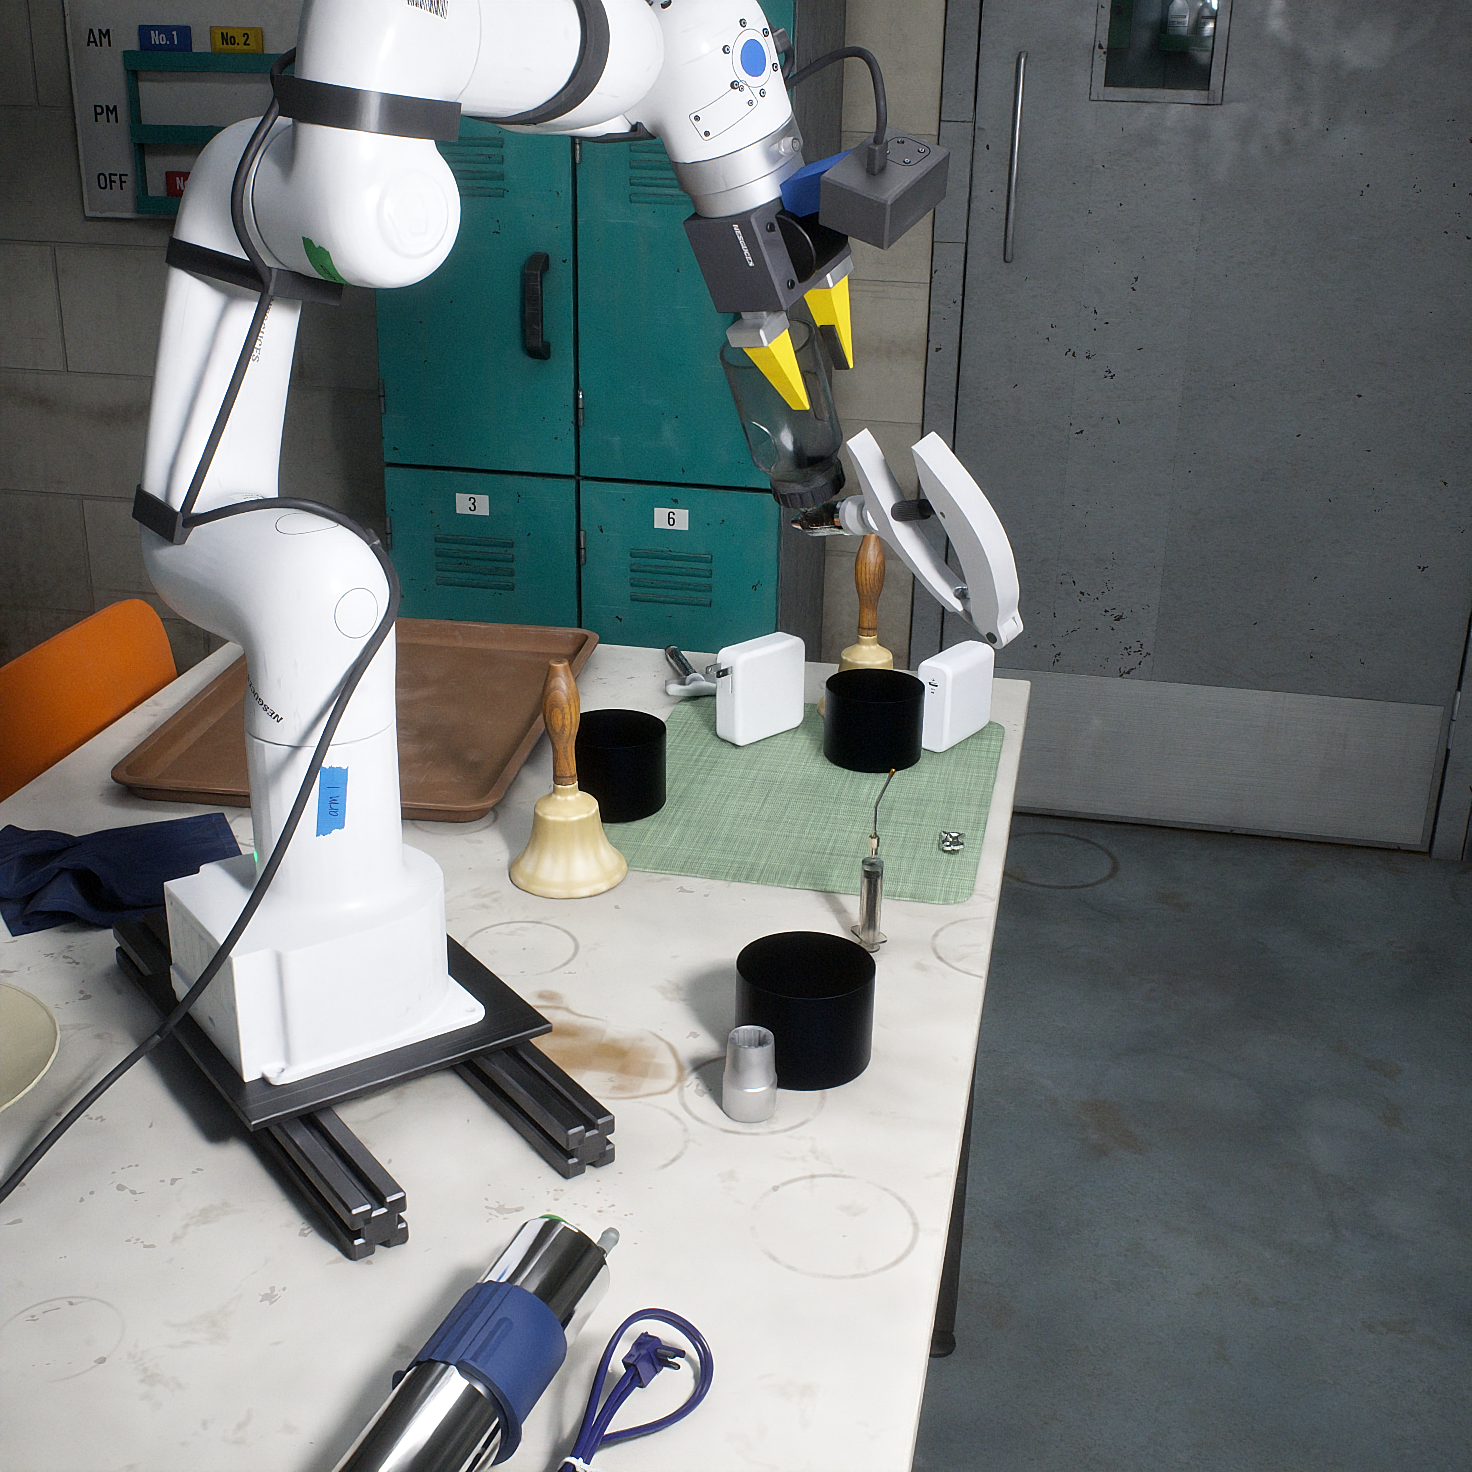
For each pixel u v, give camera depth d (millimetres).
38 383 3253
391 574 959
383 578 949
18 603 3426
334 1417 790
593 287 2532
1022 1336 1938
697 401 2562
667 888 1269
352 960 969
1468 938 2798
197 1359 821
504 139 2482
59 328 3207
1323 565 2933
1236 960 2719
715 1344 839
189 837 1321
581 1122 959
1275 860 3042
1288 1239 2101
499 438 2639
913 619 3089
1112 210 2800
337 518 966
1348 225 2741
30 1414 786
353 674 927
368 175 873
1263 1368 1898
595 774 1346
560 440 2622
